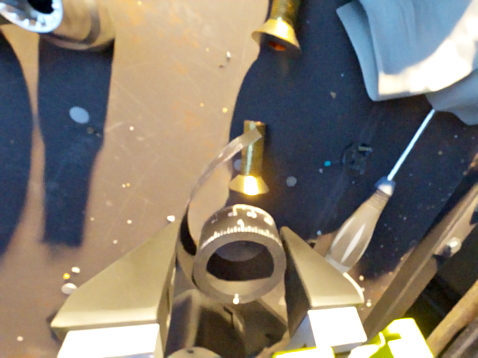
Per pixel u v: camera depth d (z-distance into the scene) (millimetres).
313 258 127
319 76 173
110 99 143
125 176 165
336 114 190
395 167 213
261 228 121
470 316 506
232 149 105
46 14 103
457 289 1310
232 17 142
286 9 132
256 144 165
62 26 96
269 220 138
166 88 149
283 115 178
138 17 130
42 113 136
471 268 1261
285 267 129
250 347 284
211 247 112
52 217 163
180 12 134
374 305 342
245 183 168
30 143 141
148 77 143
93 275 192
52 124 140
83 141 148
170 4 131
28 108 134
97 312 73
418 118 215
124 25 130
